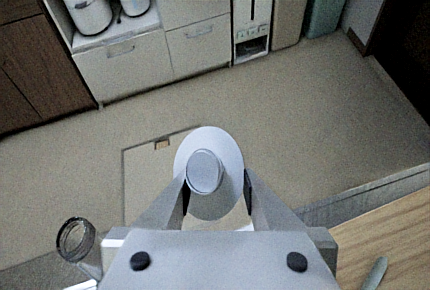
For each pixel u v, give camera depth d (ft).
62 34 4.900
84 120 6.185
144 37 5.285
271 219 0.393
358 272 1.384
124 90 6.045
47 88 5.508
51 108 5.871
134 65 5.665
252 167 5.032
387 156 4.814
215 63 6.184
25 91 5.425
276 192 4.722
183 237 0.277
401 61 5.503
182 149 0.677
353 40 6.360
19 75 5.158
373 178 4.637
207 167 0.548
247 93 5.998
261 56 6.562
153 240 0.273
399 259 1.391
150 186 5.090
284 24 6.100
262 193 0.490
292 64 6.292
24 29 4.609
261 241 0.268
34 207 5.164
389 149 4.879
